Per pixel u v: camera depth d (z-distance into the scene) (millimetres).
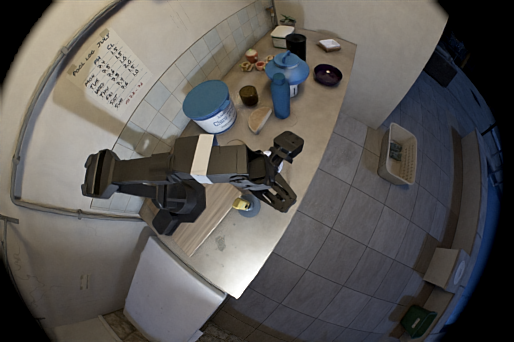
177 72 558
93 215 451
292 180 585
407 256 915
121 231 651
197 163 212
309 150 597
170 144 743
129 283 806
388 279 922
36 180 192
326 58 696
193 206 618
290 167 599
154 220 608
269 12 743
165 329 556
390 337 556
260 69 747
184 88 641
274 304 1181
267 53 800
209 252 587
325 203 1335
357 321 865
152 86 502
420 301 594
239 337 1111
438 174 964
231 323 1195
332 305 1030
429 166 1040
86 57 215
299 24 803
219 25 556
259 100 712
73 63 187
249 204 561
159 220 602
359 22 509
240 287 522
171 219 589
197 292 595
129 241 725
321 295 1099
